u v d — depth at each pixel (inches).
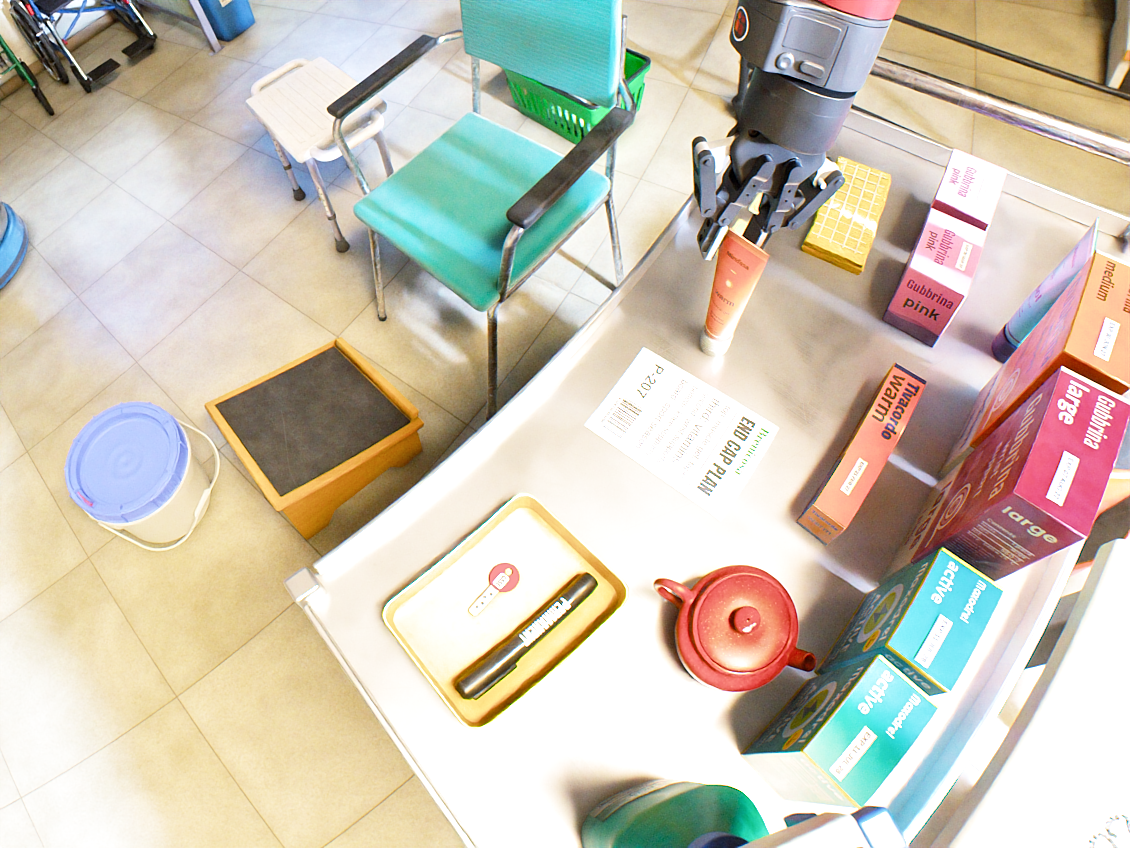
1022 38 27.63
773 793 5.66
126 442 56.54
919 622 4.65
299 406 51.35
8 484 70.05
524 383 48.34
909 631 4.70
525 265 40.05
